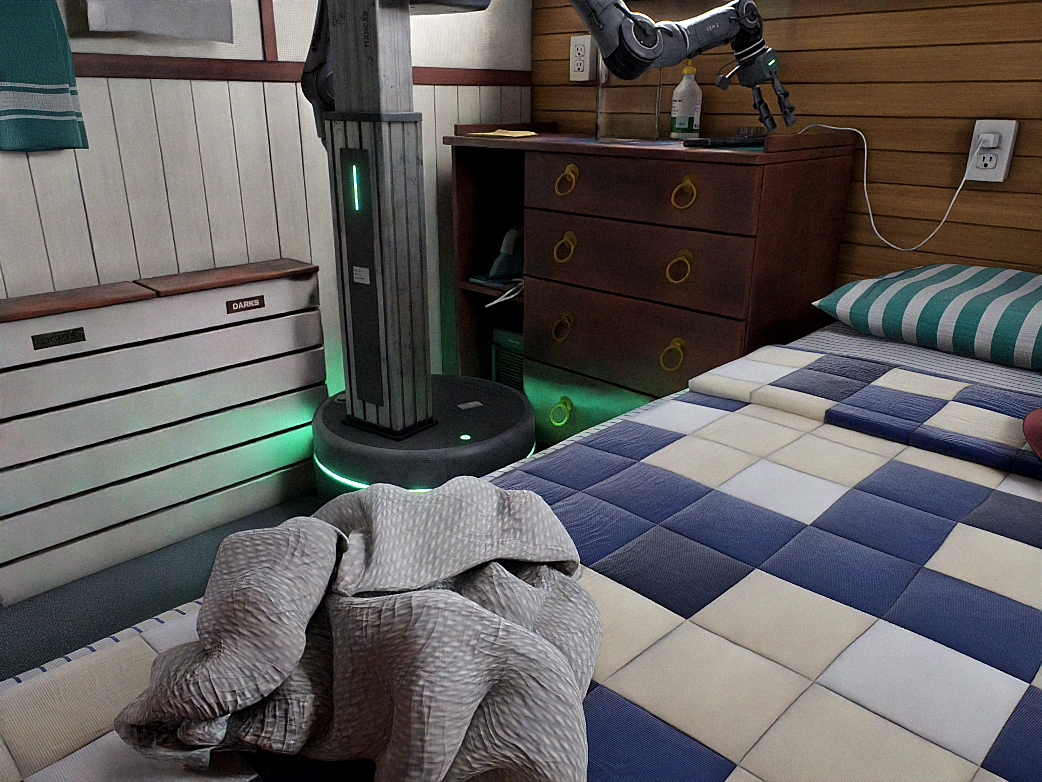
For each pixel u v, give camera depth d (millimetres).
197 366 1722
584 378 1972
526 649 488
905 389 1109
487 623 507
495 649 492
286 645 482
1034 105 1549
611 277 1834
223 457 1821
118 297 1558
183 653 510
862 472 903
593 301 1890
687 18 2008
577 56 2231
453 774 462
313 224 2007
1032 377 1259
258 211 1894
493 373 2362
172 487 1751
